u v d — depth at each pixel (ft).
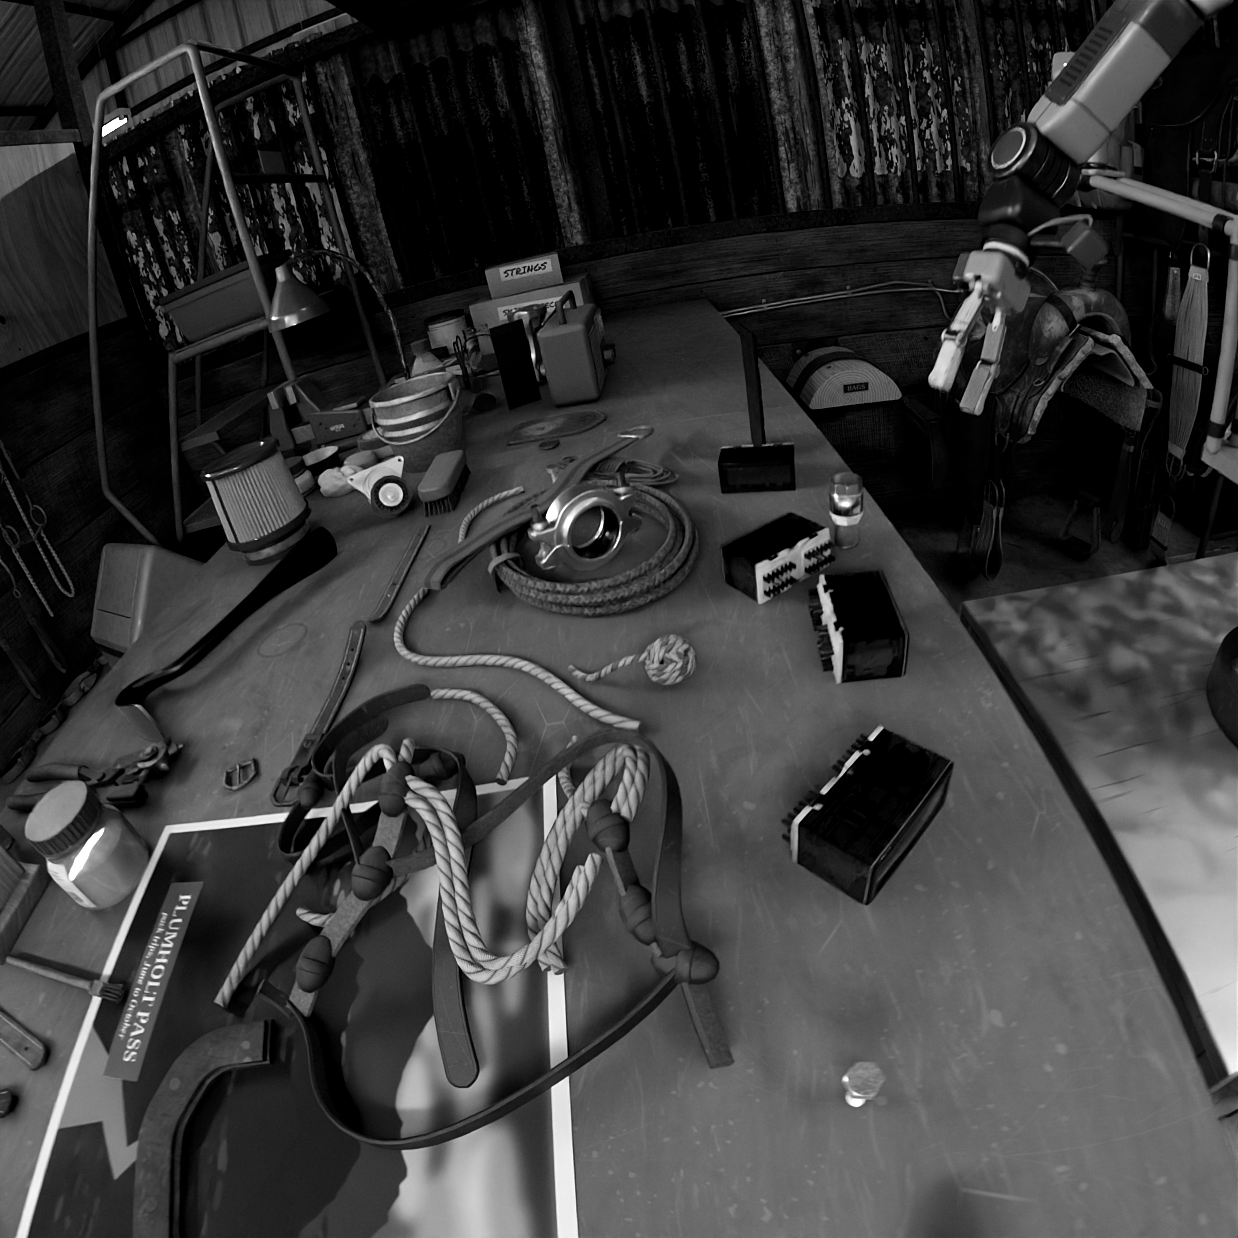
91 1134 0.845
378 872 1.186
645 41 5.567
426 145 6.200
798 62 5.554
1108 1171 0.574
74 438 6.118
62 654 5.376
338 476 3.553
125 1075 0.968
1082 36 4.803
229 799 1.663
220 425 5.642
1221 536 5.482
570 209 6.628
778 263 6.632
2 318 4.943
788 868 1.204
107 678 2.409
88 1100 0.910
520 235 6.805
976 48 5.180
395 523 3.056
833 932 1.067
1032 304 5.226
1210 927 1.099
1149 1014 0.742
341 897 1.331
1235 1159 1.813
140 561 4.858
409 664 2.052
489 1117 0.864
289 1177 0.809
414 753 1.619
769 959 1.054
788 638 1.788
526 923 1.213
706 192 6.448
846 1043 0.891
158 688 2.249
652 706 1.678
